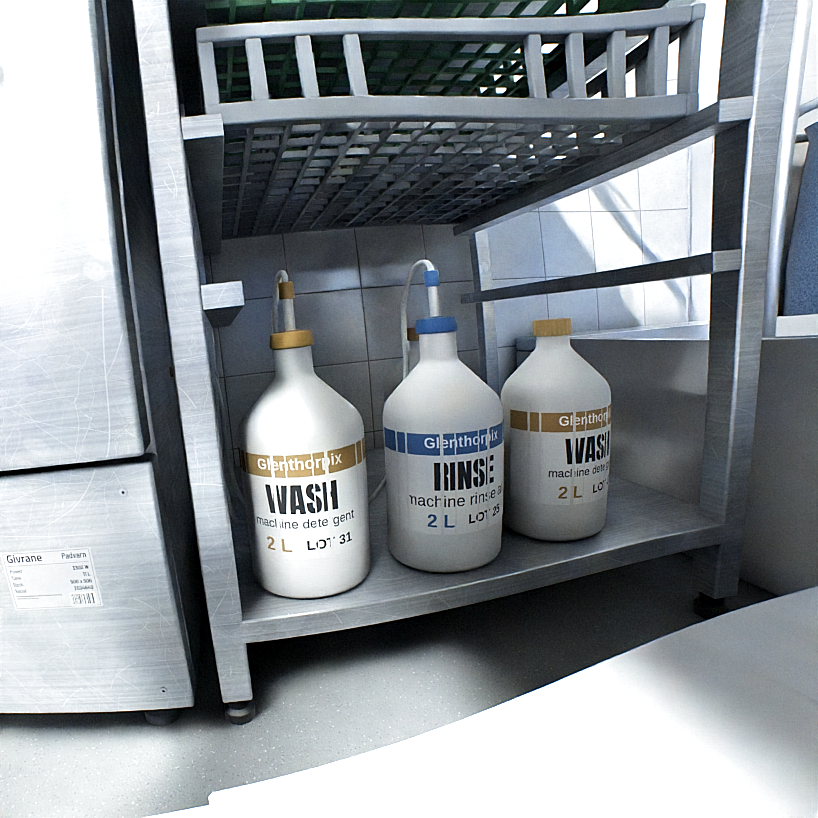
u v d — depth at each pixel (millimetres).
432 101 376
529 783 105
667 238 956
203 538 403
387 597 423
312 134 739
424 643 520
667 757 105
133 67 487
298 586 437
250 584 485
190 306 374
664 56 375
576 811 96
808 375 417
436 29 365
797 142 886
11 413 341
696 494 547
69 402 341
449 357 448
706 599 450
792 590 451
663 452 596
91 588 376
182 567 456
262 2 391
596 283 536
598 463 437
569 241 952
